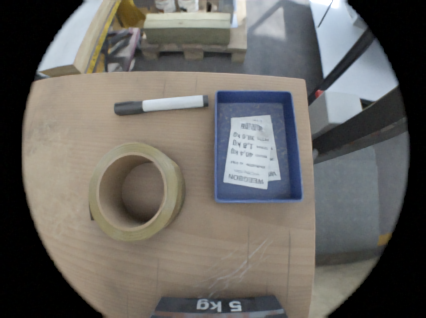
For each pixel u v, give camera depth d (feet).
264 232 0.696
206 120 0.811
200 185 0.743
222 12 3.934
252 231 0.698
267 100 0.796
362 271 2.591
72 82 0.877
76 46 2.193
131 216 0.702
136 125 0.809
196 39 3.797
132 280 0.653
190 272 0.663
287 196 0.719
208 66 4.317
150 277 0.657
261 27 4.625
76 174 0.757
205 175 0.752
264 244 0.685
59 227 0.699
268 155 0.751
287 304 0.625
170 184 0.586
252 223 0.705
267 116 0.796
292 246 0.681
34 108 0.849
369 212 3.324
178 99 0.782
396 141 3.822
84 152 0.782
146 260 0.673
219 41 3.824
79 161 0.772
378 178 3.617
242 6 4.221
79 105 0.841
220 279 0.655
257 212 0.715
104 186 0.614
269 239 0.689
